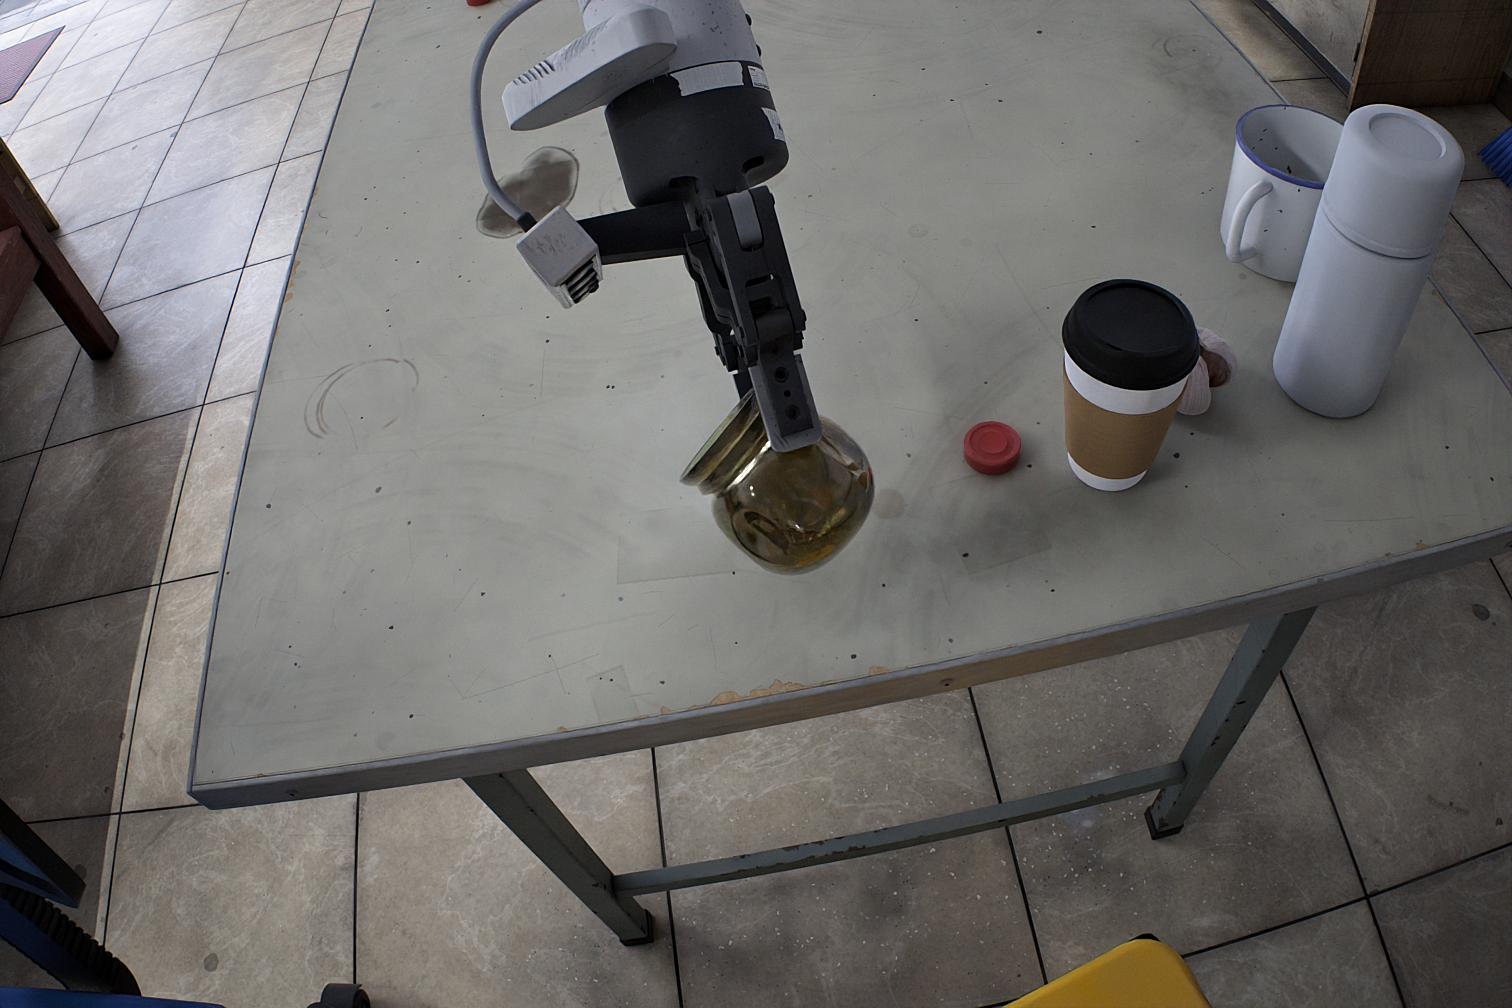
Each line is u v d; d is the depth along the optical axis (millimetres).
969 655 493
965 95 773
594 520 568
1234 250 587
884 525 543
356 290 720
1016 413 577
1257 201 586
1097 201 680
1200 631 506
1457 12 1726
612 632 525
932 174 715
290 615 555
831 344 626
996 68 793
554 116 431
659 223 448
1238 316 603
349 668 530
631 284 681
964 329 620
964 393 590
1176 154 704
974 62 802
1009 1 862
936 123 753
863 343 623
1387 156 420
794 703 495
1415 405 546
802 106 786
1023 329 615
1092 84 768
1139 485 538
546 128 814
